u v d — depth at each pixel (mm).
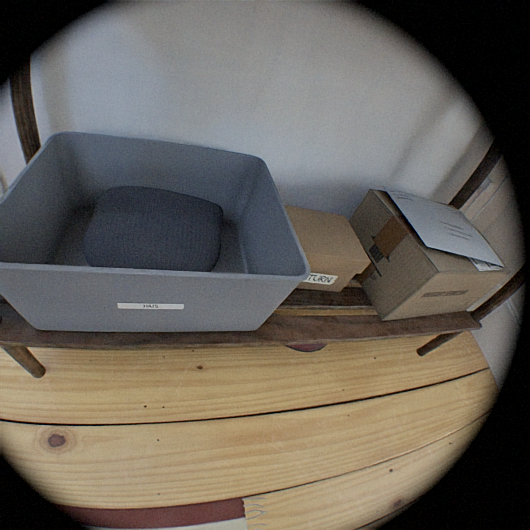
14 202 278
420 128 496
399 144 523
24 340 307
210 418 481
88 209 481
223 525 366
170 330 356
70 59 336
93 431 418
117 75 370
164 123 441
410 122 484
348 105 451
